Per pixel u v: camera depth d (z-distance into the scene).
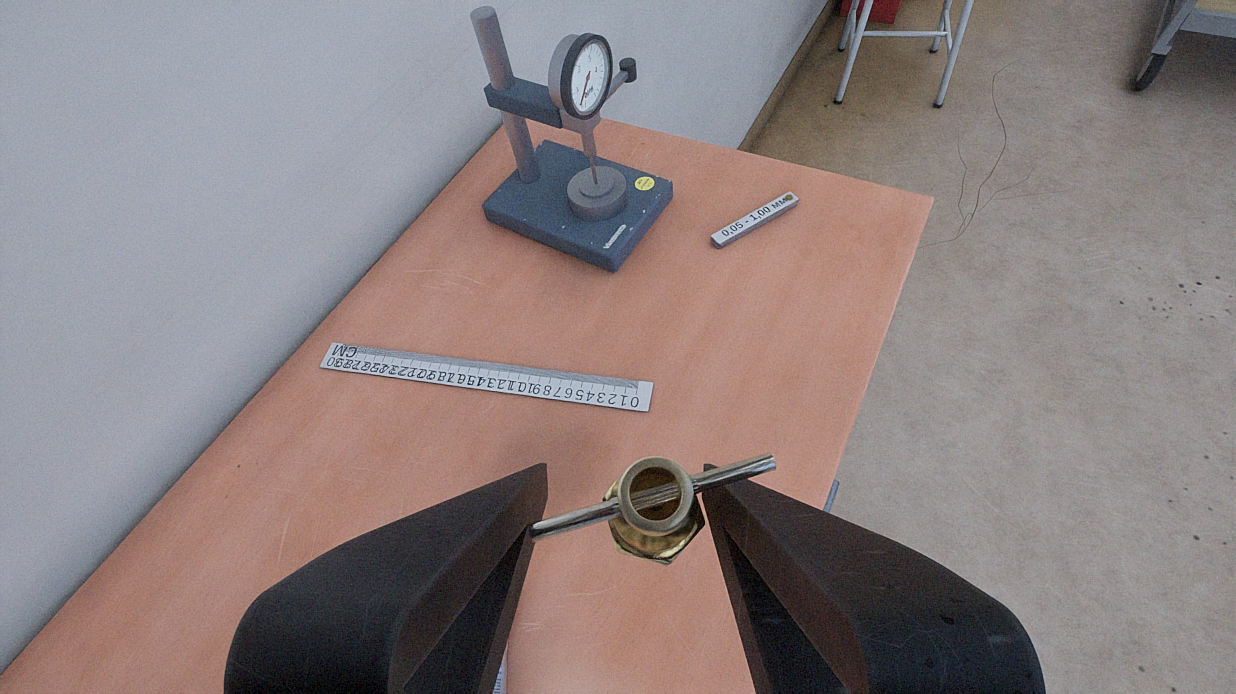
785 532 0.094
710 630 0.393
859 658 0.065
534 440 0.486
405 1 0.556
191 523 0.484
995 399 1.333
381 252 0.642
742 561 0.117
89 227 0.398
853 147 1.834
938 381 1.374
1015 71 1.932
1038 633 1.080
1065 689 1.030
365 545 0.087
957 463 1.266
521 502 0.119
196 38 0.414
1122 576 1.112
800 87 2.028
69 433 0.432
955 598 0.070
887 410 1.351
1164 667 1.029
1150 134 1.708
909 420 1.331
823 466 0.443
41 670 0.434
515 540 0.122
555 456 0.475
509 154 0.693
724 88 1.464
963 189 1.684
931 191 1.695
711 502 0.133
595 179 0.569
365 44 0.534
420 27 0.582
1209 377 1.298
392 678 0.066
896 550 0.085
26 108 0.350
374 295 0.597
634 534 0.120
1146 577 1.106
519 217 0.596
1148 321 1.389
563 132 0.702
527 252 0.603
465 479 0.474
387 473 0.486
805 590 0.080
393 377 0.538
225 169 0.464
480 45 0.499
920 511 1.222
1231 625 1.050
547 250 0.601
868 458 1.296
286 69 0.479
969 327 1.440
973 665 0.063
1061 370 1.350
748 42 1.503
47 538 0.444
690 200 0.614
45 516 0.437
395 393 0.528
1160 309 1.402
